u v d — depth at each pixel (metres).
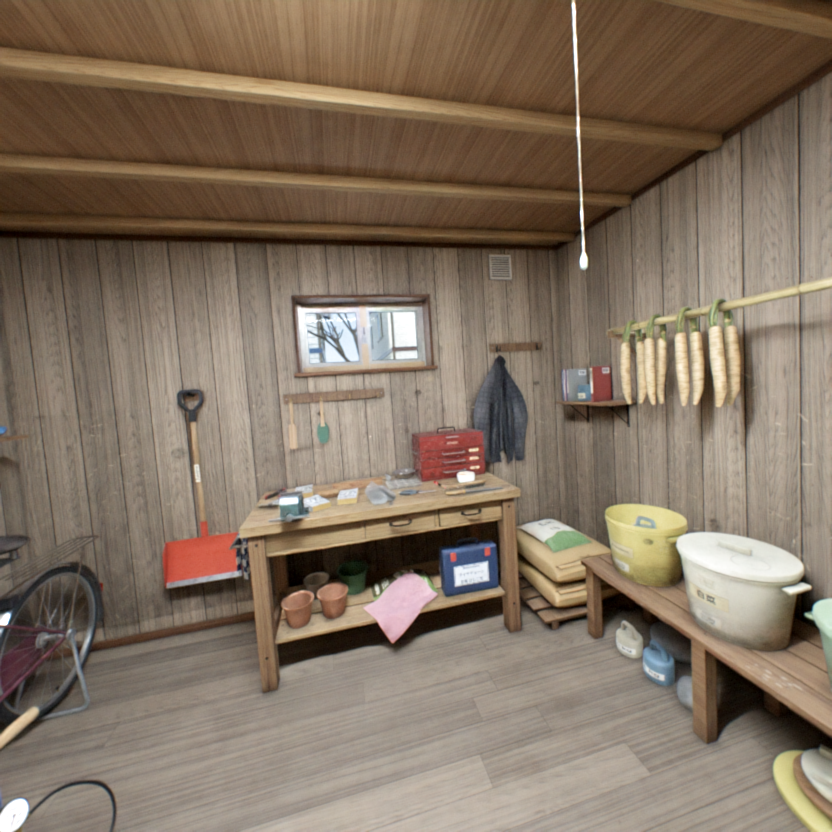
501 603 2.278
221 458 2.213
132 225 1.860
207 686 1.774
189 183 1.610
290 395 2.277
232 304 2.193
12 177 1.487
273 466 2.284
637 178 1.824
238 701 1.673
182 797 1.280
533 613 2.159
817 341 1.287
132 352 2.082
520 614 2.158
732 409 1.580
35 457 1.995
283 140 1.382
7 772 1.414
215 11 0.909
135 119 1.232
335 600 1.856
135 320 2.079
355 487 2.180
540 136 1.459
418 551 2.529
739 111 1.395
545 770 1.287
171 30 0.948
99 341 2.042
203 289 2.153
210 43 0.989
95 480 2.064
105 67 1.015
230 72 1.081
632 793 1.198
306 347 2.456
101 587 2.028
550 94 1.248
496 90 1.215
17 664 1.554
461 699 1.602
